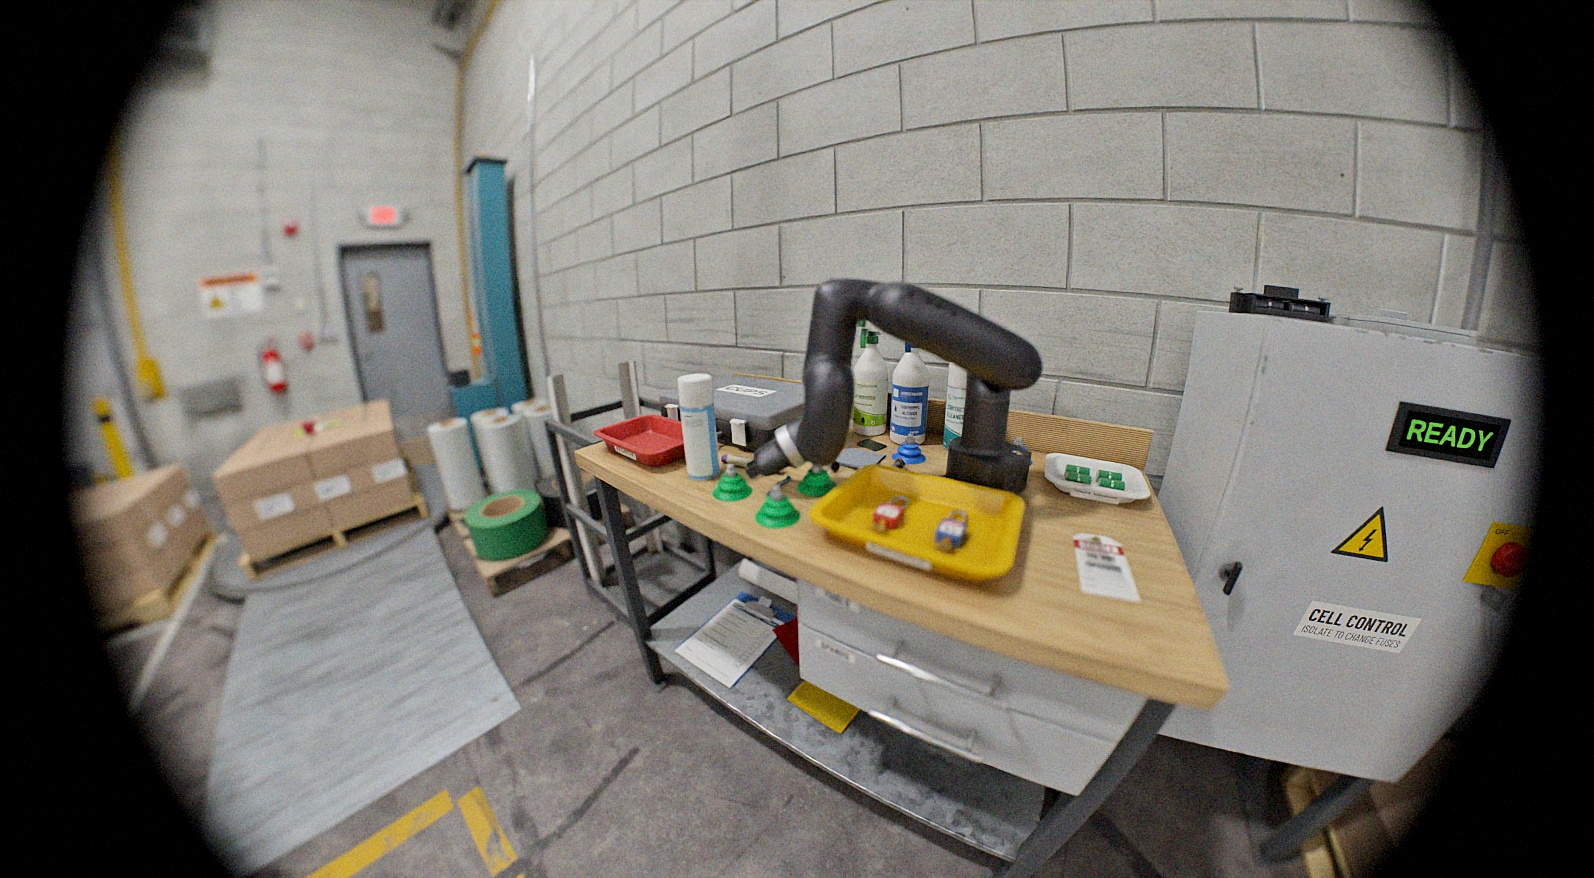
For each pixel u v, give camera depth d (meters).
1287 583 0.359
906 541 0.536
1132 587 0.392
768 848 0.650
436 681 0.932
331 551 1.343
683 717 0.995
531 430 2.001
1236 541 0.404
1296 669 0.349
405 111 2.568
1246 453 0.384
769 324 1.273
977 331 0.498
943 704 0.458
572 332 2.114
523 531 1.523
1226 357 0.461
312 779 0.505
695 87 1.219
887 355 1.067
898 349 1.045
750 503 0.659
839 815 0.727
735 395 1.003
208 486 1.639
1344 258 0.420
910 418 0.879
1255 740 0.387
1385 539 0.267
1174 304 0.649
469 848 0.524
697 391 0.695
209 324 1.590
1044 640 0.345
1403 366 0.239
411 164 2.770
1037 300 0.818
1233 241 0.550
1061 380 0.830
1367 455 0.280
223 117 1.332
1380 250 0.371
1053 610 0.383
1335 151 0.382
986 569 0.413
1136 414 0.740
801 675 0.615
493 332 2.367
